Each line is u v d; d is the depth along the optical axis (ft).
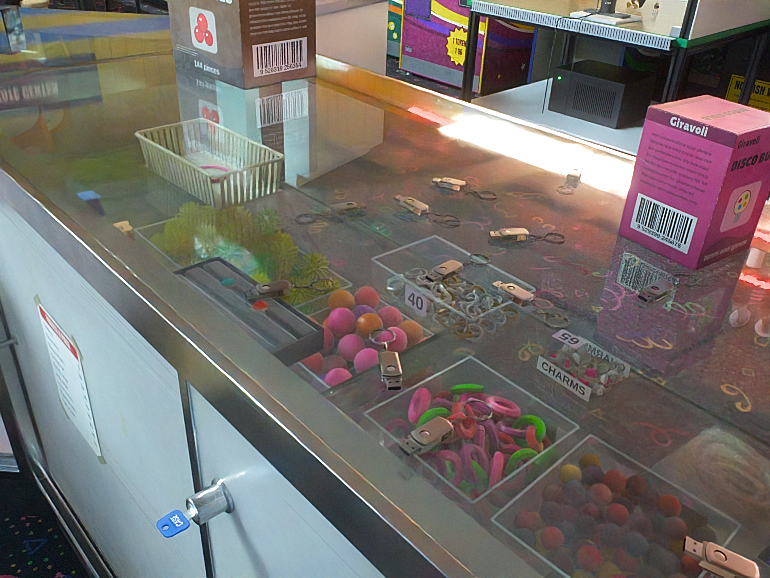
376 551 1.330
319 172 10.434
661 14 10.561
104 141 11.829
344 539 1.494
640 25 9.693
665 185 2.111
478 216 9.899
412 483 1.367
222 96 10.518
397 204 10.132
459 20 14.677
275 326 2.454
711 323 7.757
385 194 10.423
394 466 1.404
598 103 11.143
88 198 3.224
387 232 9.344
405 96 3.684
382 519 1.265
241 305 2.561
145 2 23.083
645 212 2.197
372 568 1.440
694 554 1.184
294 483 1.522
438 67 15.529
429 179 10.998
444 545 1.245
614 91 10.882
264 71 3.611
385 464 1.408
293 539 1.709
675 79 9.288
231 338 1.755
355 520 1.354
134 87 4.045
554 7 10.694
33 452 4.594
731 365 7.098
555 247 9.177
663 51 9.275
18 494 5.010
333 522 1.439
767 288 7.292
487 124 3.336
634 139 10.715
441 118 3.435
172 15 3.782
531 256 8.933
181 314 1.837
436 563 1.185
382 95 3.699
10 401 4.343
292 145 10.178
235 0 3.358
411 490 1.352
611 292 8.244
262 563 1.936
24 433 4.491
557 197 10.602
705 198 2.015
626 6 11.076
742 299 7.449
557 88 11.574
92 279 2.167
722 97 12.400
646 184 2.166
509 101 12.202
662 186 2.120
